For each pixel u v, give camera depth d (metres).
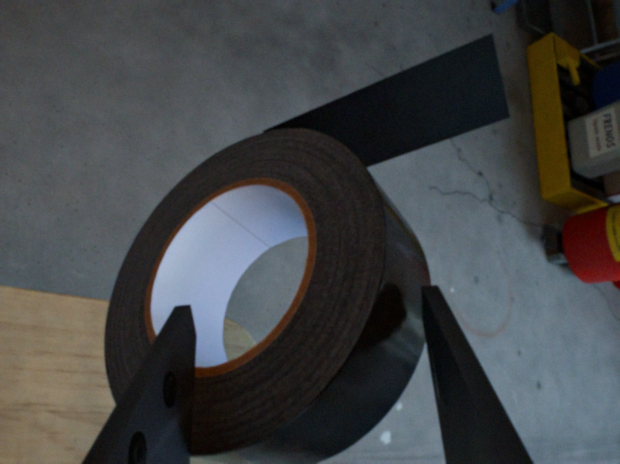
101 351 0.227
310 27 1.314
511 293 1.507
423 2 1.617
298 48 1.273
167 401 0.109
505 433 0.077
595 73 1.958
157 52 1.054
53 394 0.212
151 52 1.047
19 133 0.871
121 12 1.031
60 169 0.894
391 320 0.123
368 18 1.449
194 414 0.127
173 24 1.092
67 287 0.856
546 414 1.466
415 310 0.135
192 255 0.174
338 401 0.117
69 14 0.969
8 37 0.897
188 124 1.055
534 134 1.794
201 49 1.116
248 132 1.131
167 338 0.116
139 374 0.103
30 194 0.858
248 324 1.022
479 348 1.375
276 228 0.183
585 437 1.545
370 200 0.130
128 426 0.088
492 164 1.609
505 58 1.811
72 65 0.950
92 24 0.990
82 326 0.225
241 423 0.118
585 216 1.620
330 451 0.135
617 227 1.489
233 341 0.262
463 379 0.091
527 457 0.072
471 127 0.168
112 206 0.930
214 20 1.153
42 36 0.931
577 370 1.602
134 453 0.089
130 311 0.161
